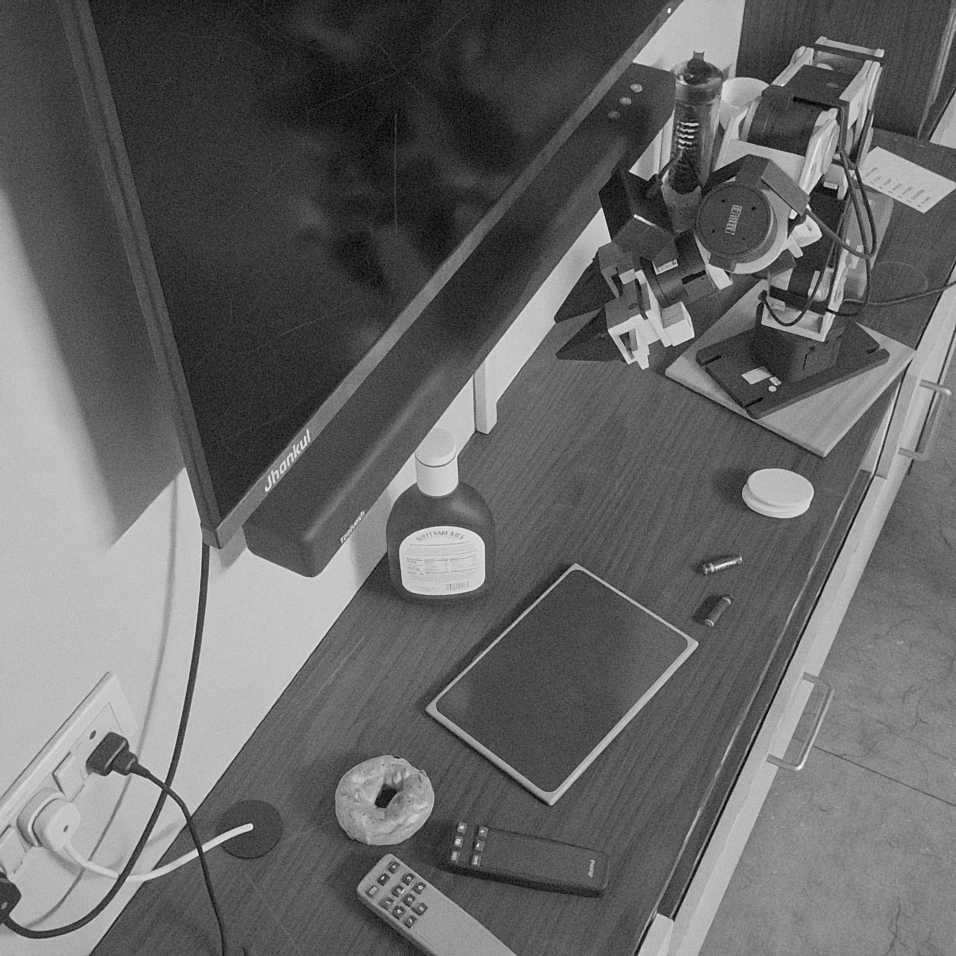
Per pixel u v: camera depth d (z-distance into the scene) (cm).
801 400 161.4
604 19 125.5
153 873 113.5
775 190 105.4
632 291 114.5
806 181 107.5
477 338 124.2
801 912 177.2
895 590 212.5
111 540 99.4
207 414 86.6
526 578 145.6
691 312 174.4
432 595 141.1
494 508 152.5
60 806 99.8
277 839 125.2
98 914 108.4
